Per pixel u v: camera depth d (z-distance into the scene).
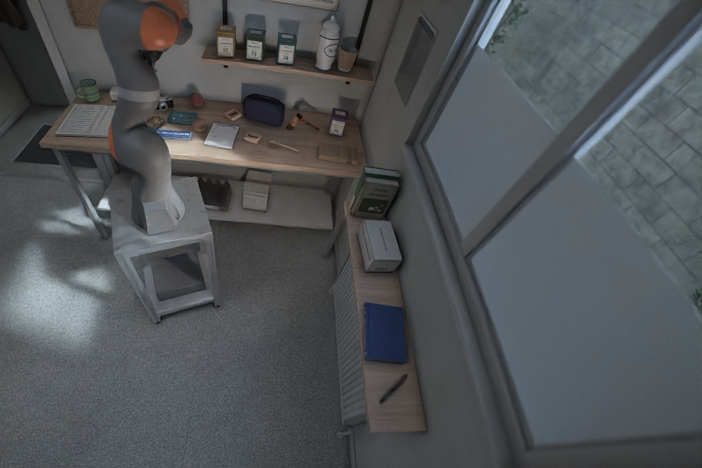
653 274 0.468
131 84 0.950
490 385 0.773
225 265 2.250
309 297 2.194
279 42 1.515
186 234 1.391
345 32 1.606
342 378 1.667
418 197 1.184
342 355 1.712
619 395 0.497
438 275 1.024
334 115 1.763
